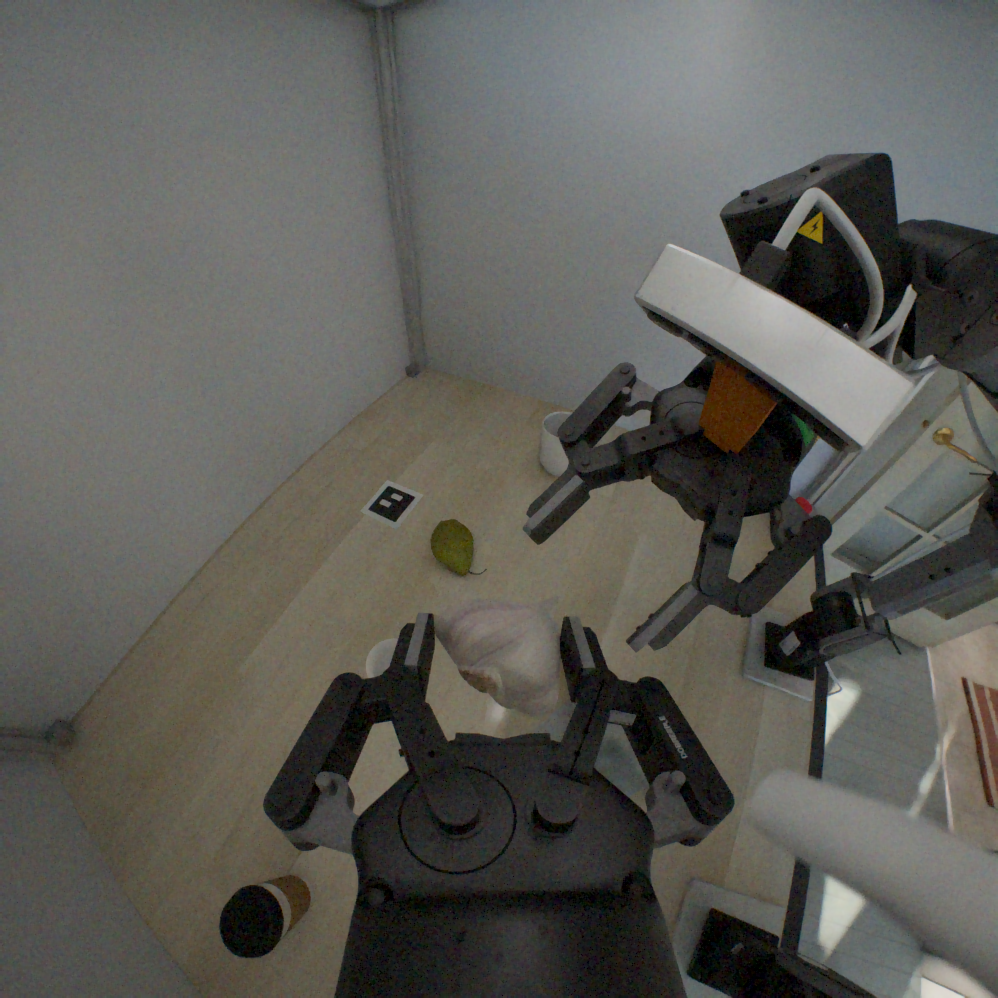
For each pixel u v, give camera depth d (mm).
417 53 374
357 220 554
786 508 141
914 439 807
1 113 127
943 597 248
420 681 135
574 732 100
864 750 965
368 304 691
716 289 92
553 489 179
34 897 162
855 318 131
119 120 198
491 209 560
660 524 634
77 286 242
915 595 266
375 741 405
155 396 381
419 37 353
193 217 318
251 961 221
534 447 751
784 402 94
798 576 562
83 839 251
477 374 888
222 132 288
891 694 1087
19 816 210
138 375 348
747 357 90
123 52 168
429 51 367
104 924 189
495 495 668
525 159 467
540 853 69
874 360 67
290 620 502
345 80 370
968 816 731
